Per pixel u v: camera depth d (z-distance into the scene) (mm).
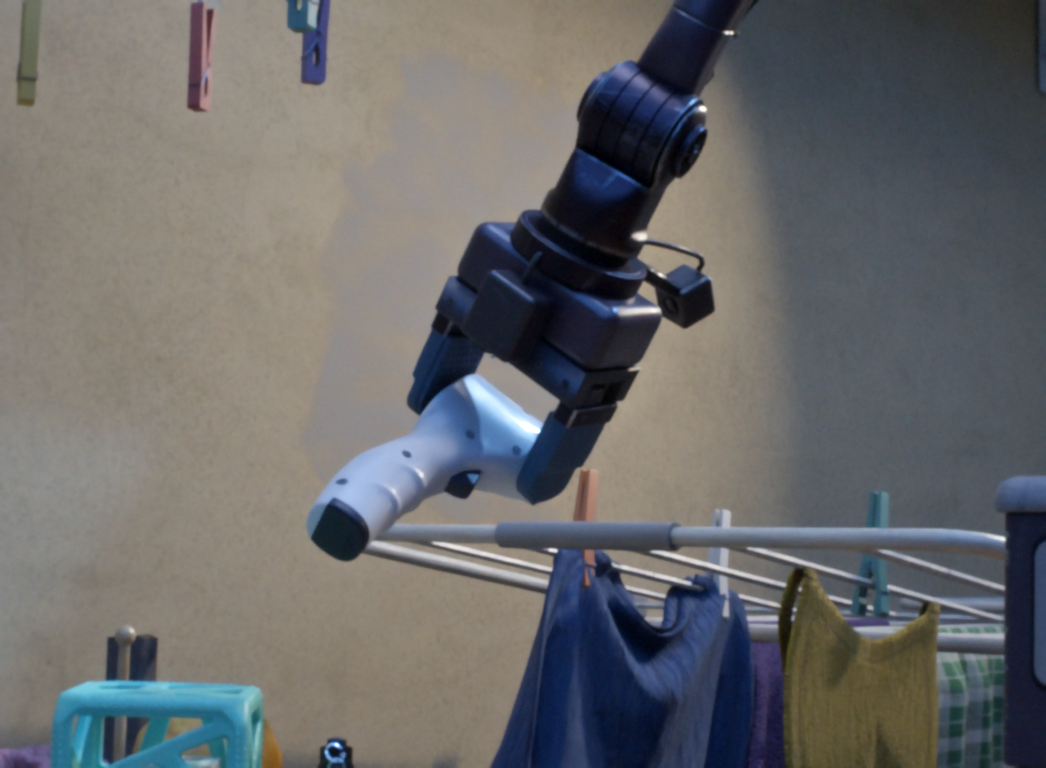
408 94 1552
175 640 1344
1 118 1250
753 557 1914
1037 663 667
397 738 1512
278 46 1445
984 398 2321
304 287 1455
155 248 1346
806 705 1138
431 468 898
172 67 1364
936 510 2214
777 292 1969
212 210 1388
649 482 1785
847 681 1177
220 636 1376
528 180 1665
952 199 2278
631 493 1762
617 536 1105
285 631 1425
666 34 859
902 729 1226
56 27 1287
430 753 1541
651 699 1280
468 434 928
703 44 855
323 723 1451
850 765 1169
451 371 942
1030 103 2459
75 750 861
